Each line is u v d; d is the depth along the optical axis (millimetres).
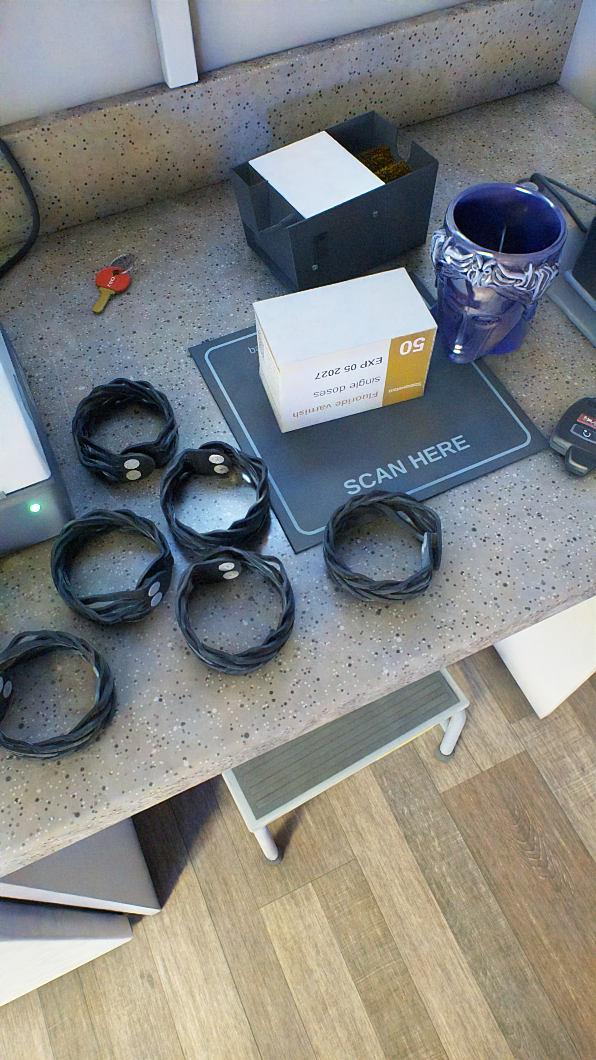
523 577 457
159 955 1142
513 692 1344
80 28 529
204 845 1221
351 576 431
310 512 481
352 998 1110
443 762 1283
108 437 517
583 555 464
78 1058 1078
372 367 483
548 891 1179
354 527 475
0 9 499
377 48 619
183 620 418
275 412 517
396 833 1226
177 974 1129
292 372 463
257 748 423
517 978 1120
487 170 663
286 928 1158
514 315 490
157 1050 1081
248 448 508
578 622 1059
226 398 531
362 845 1218
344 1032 1089
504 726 1313
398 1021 1095
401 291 484
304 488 490
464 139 687
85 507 488
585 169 661
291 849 1216
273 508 483
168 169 626
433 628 441
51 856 716
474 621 443
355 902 1175
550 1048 1075
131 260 609
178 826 1237
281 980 1123
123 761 404
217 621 445
